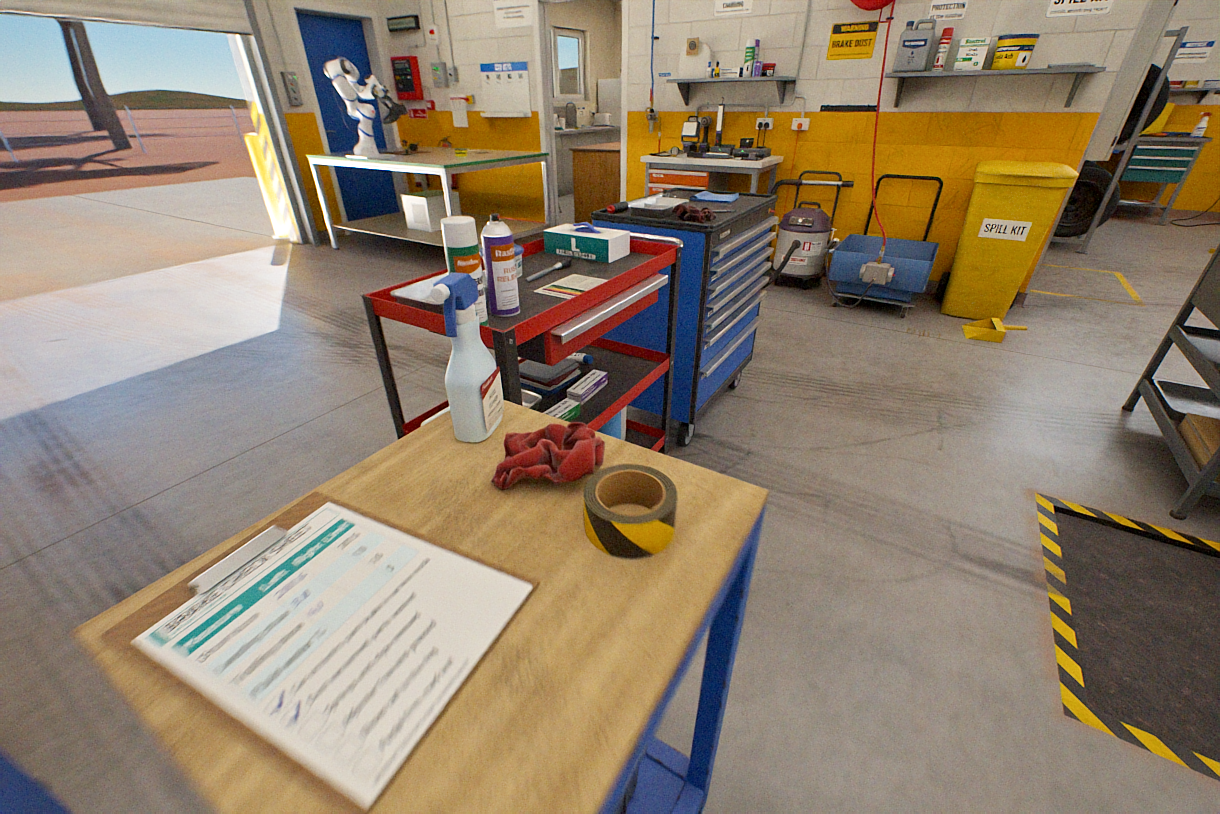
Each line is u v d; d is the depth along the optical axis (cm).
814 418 241.2
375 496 65.1
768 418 241.4
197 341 324.1
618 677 44.5
